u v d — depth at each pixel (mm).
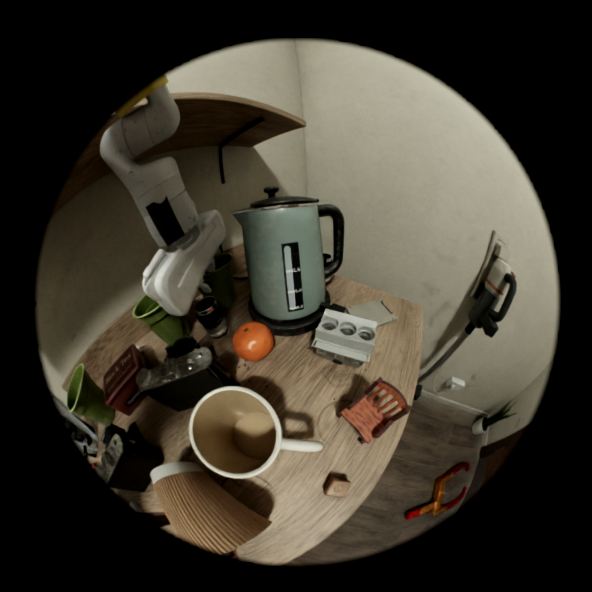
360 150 360
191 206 143
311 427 151
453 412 536
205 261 224
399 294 616
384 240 538
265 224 179
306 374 214
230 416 138
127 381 116
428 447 426
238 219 191
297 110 301
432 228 375
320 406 173
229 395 122
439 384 637
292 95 223
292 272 215
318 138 403
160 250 135
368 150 343
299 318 264
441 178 238
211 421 109
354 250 654
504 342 225
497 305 249
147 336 268
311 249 213
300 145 440
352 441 129
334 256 320
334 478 85
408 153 259
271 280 223
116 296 185
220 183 312
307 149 465
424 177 283
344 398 179
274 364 230
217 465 62
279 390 195
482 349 354
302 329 266
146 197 82
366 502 254
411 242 465
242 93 127
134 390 127
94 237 89
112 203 99
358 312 301
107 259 141
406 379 182
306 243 203
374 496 277
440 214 323
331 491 69
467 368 450
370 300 342
